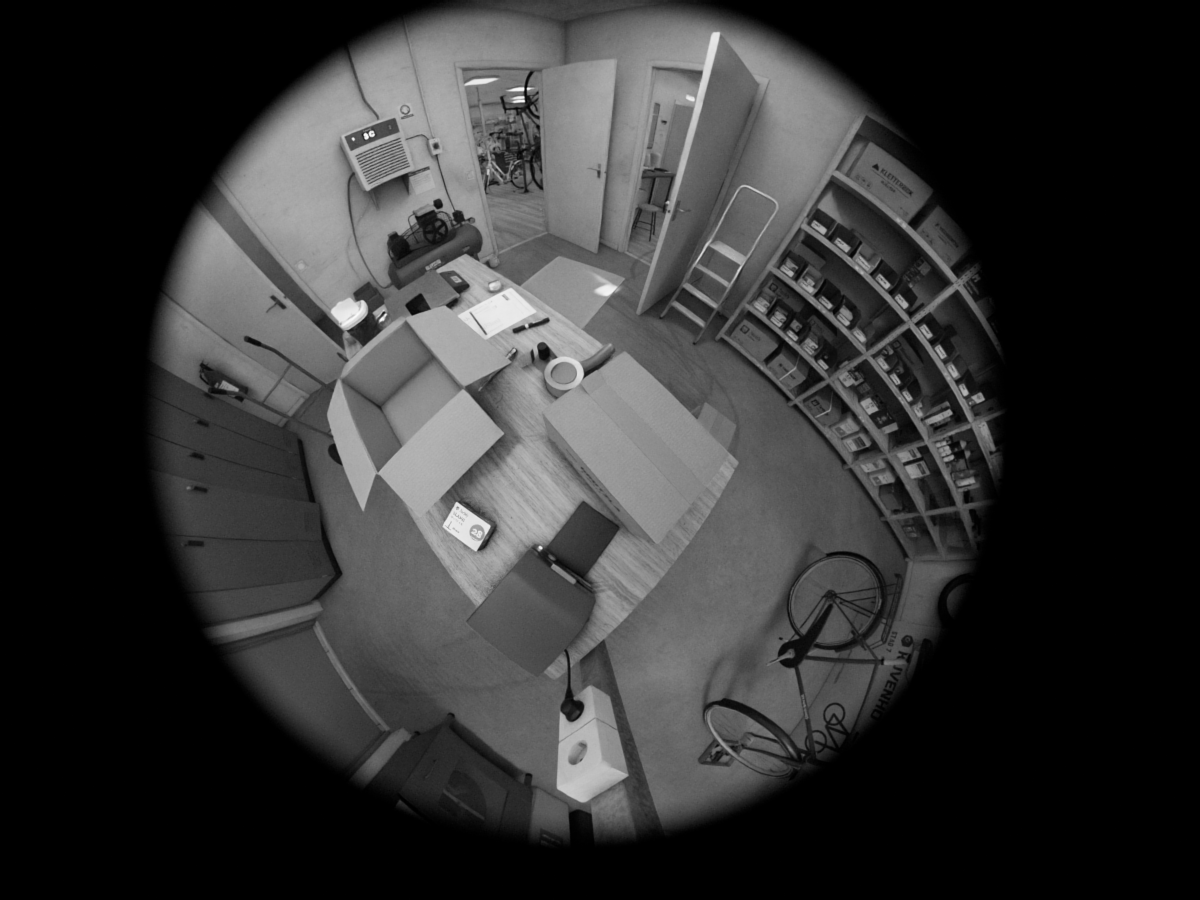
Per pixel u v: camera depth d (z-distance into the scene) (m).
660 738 0.625
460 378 0.446
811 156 0.578
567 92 1.006
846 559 0.791
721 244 1.391
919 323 0.470
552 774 0.487
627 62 0.694
